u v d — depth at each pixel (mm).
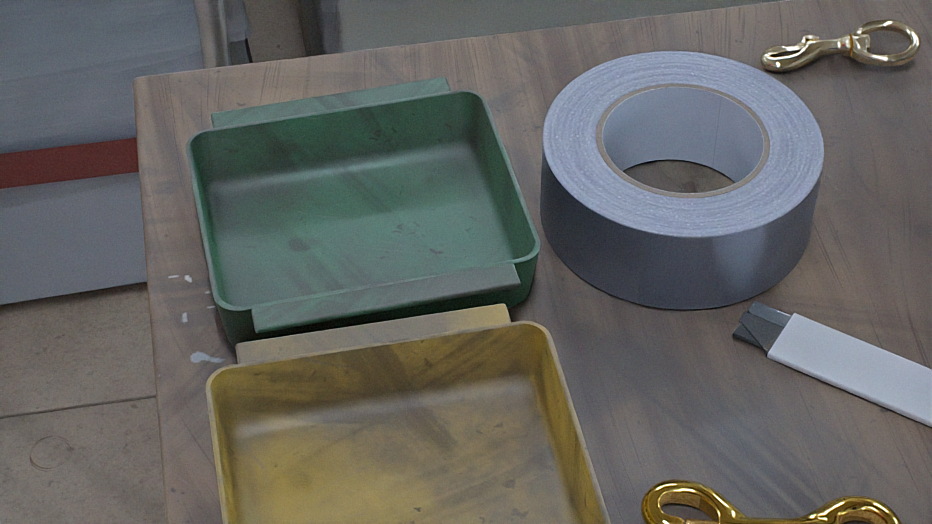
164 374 800
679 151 896
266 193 880
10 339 1976
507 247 848
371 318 804
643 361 805
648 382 796
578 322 822
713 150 887
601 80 870
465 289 786
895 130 918
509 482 751
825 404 786
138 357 1956
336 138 882
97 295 2024
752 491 752
